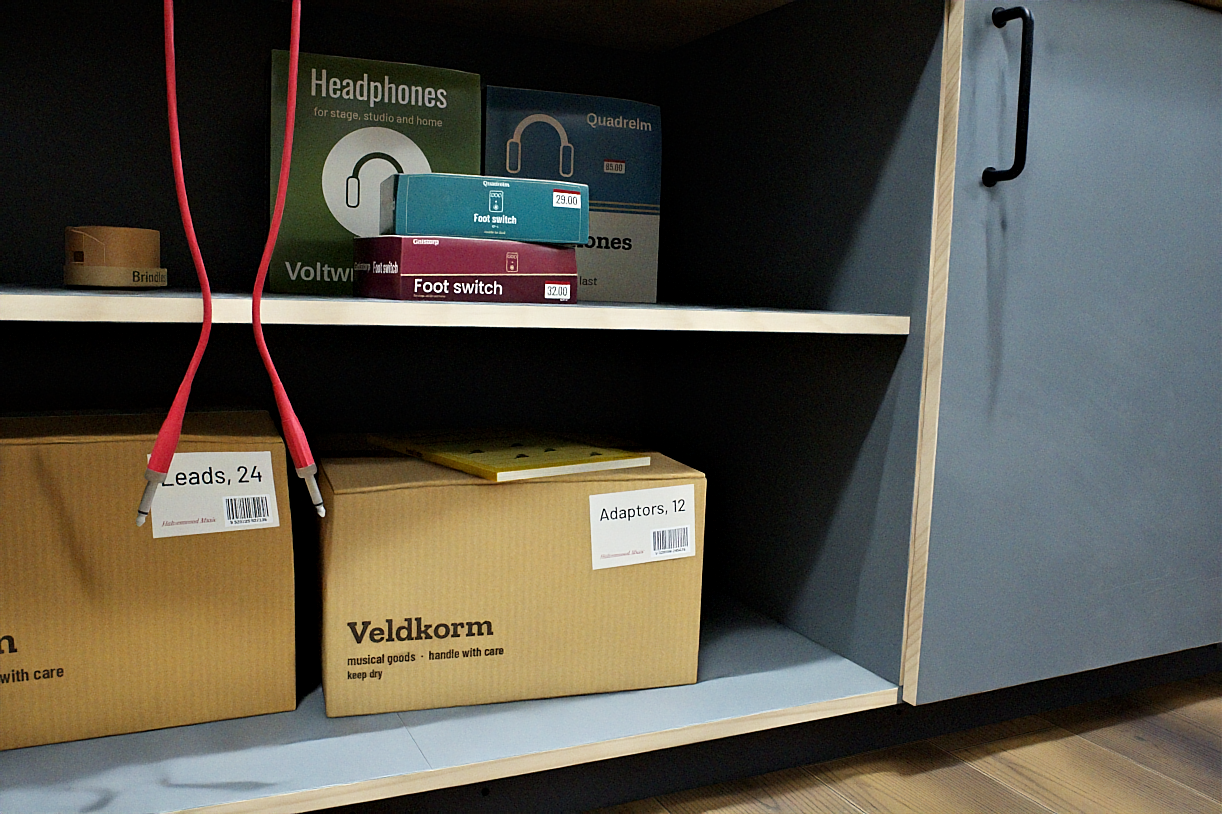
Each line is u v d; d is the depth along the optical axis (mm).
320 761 761
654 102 1366
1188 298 1040
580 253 1101
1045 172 930
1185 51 996
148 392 1138
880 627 974
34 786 699
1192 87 1006
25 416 844
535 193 821
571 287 854
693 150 1278
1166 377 1039
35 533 739
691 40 1274
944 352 901
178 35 1107
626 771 892
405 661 850
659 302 1206
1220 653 1257
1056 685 1126
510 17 1194
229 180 1148
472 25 1236
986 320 919
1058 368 967
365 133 945
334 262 949
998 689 1085
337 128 935
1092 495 1010
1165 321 1028
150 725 795
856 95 992
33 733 755
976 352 918
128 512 768
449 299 794
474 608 862
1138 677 1189
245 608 818
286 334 1196
